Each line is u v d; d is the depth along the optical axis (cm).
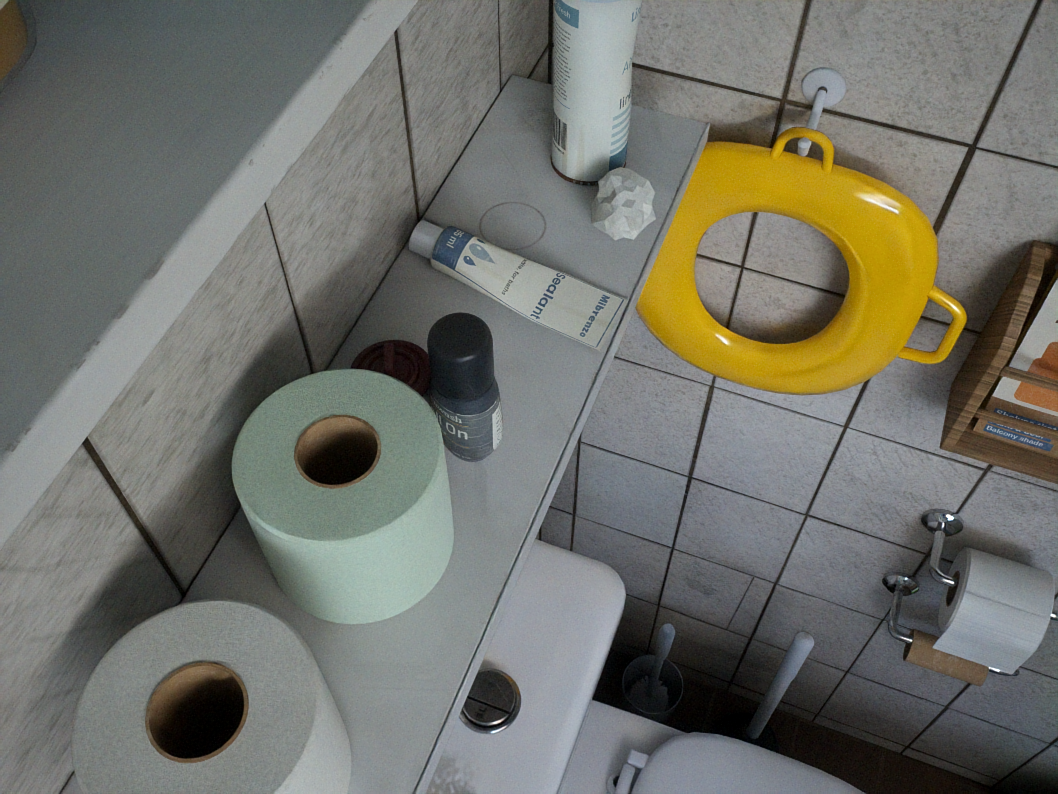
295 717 44.3
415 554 53.2
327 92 26.8
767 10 81.7
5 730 45.9
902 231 86.4
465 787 101.2
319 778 45.9
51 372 20.6
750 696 186.5
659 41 87.6
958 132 83.8
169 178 23.8
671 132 80.2
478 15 73.7
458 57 72.6
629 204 71.4
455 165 78.1
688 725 185.1
